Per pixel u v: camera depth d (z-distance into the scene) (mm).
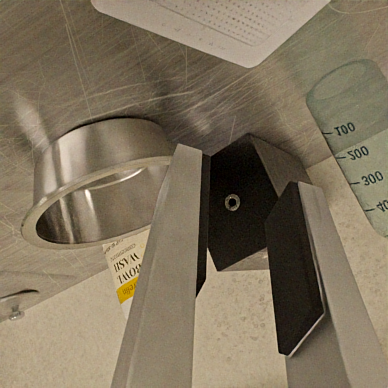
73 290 737
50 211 406
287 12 276
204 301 657
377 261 587
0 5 236
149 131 361
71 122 343
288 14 278
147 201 449
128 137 345
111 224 446
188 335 59
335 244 84
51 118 331
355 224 605
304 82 419
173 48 311
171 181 82
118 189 452
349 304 73
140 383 52
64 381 711
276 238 94
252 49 295
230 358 629
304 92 436
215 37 271
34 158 369
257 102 419
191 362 56
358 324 71
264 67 372
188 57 325
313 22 344
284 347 78
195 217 77
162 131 379
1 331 770
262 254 462
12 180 387
